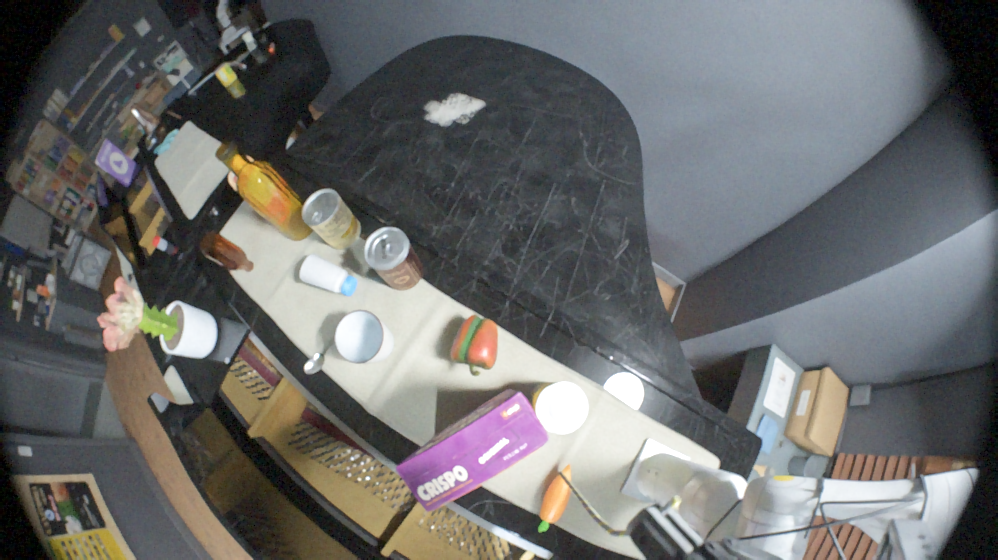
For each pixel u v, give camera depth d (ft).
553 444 1.567
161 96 6.653
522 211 2.082
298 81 3.532
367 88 2.567
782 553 0.431
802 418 2.147
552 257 1.979
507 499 1.474
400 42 3.647
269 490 1.460
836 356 1.941
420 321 1.774
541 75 2.585
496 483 1.503
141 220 2.744
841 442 1.776
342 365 1.694
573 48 2.621
